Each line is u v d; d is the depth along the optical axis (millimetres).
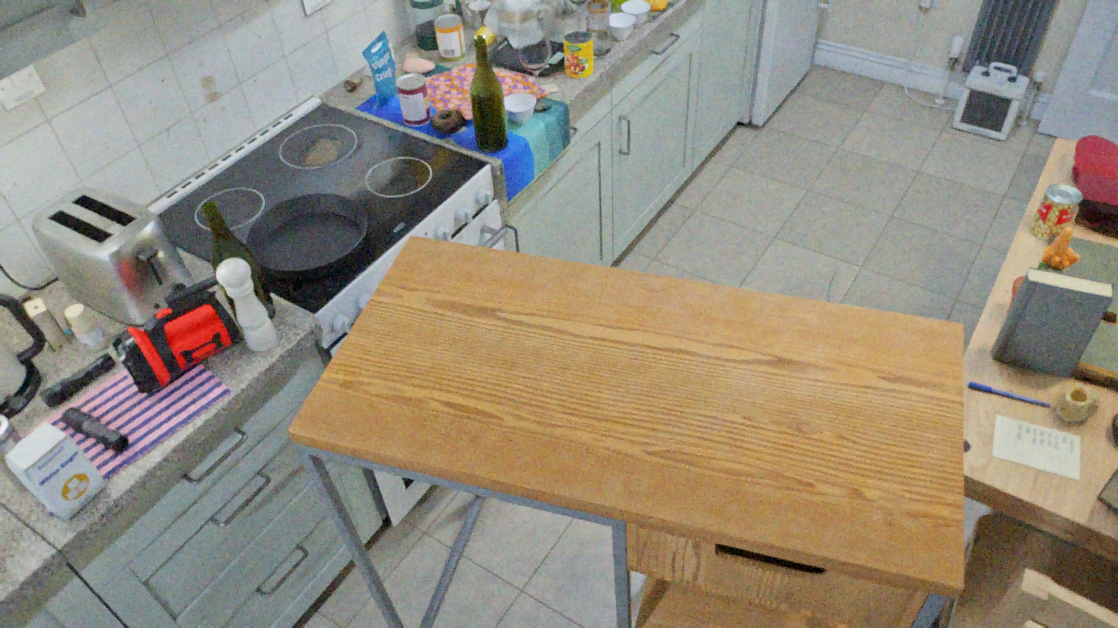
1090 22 3181
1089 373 1670
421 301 1585
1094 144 2087
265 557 1898
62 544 1368
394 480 2188
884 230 3169
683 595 1692
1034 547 1760
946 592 1156
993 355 1729
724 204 3324
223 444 1653
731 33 3139
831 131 3633
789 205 3300
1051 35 3397
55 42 1362
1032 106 3592
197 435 1529
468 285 1605
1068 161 2183
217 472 1667
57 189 1778
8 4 1289
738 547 1235
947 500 1228
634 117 2699
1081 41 3238
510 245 2316
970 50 3542
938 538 1189
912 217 3213
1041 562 1736
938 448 1289
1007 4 3354
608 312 1531
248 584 1882
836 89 3863
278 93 2181
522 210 2302
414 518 2409
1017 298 1624
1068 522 1482
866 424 1328
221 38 1980
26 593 1339
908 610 1218
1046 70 3489
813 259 3078
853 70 3935
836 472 1273
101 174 1850
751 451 1310
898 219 3209
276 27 2100
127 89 1829
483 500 2411
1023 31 3379
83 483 1388
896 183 3362
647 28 2476
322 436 1389
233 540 1794
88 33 1401
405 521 2404
